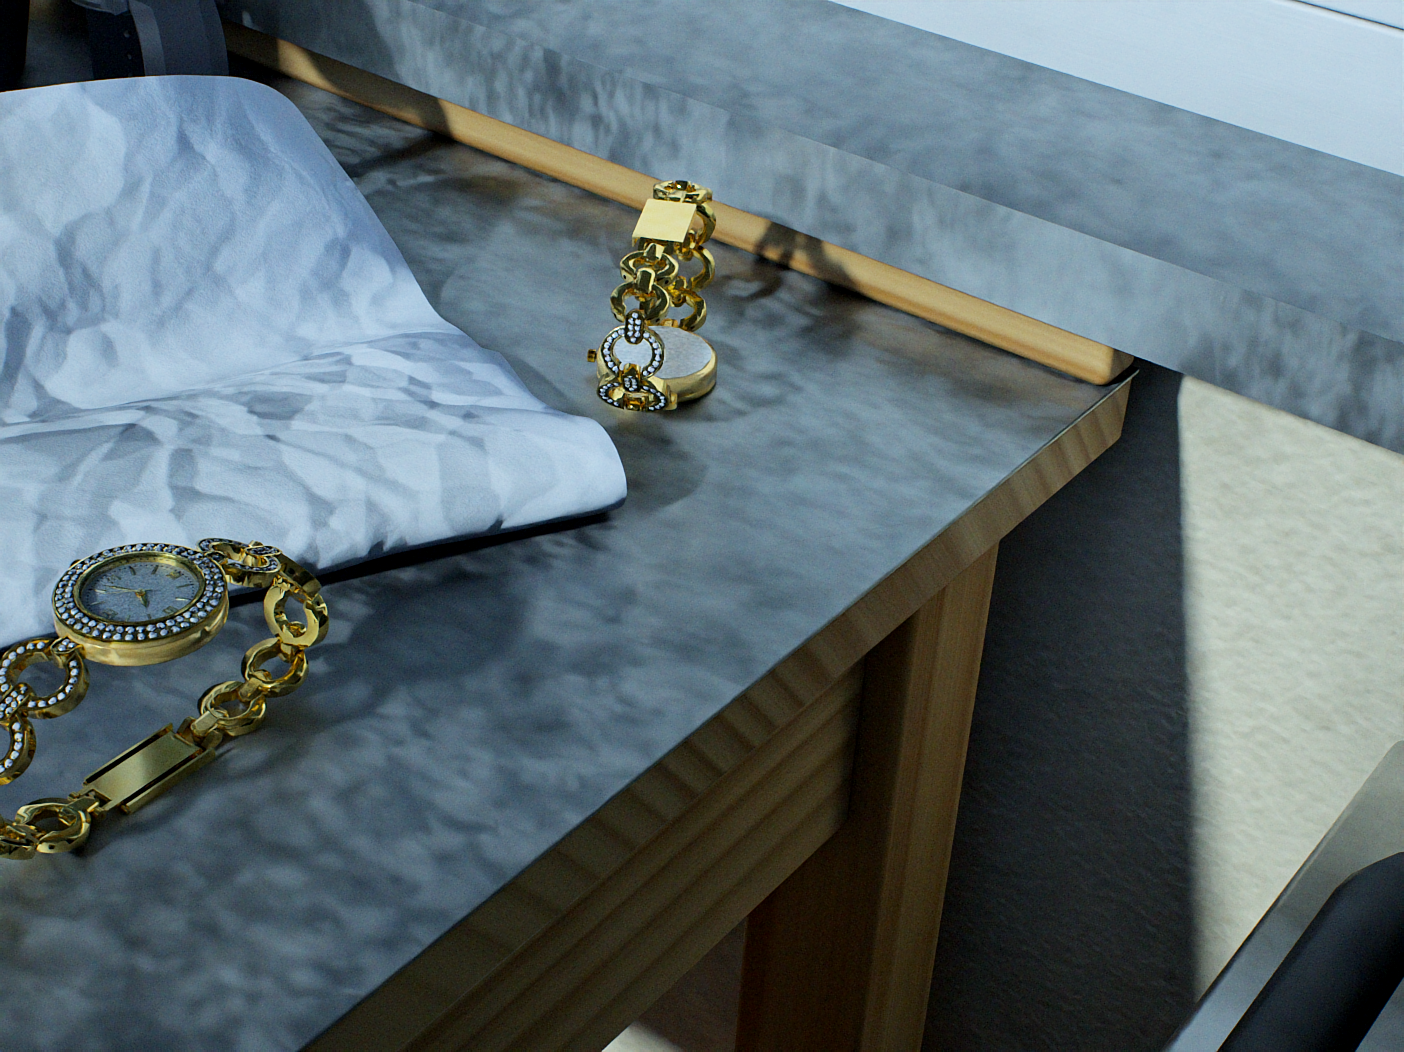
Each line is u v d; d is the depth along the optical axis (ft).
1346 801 1.919
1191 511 1.884
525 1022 1.544
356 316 1.751
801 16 1.870
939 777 1.950
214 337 1.689
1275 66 1.655
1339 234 1.596
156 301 1.657
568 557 1.496
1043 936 2.232
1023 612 2.054
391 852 1.236
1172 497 1.890
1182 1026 1.471
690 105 1.814
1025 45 1.781
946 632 1.828
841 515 1.560
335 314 1.742
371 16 2.003
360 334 1.734
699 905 1.717
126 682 1.352
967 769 2.192
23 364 1.617
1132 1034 2.215
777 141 1.774
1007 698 2.115
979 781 2.189
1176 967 2.135
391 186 1.981
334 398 1.542
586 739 1.331
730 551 1.513
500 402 1.567
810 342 1.777
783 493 1.581
